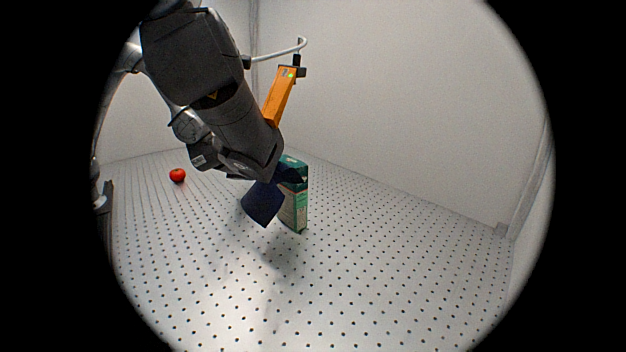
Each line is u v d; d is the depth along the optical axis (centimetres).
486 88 47.6
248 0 105.5
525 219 44.9
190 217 52.8
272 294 34.7
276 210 39.9
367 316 31.7
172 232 46.7
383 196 68.8
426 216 58.9
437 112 58.3
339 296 35.0
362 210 60.6
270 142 29.4
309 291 35.7
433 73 56.1
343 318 31.3
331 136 91.3
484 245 47.2
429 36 53.9
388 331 29.3
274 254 43.4
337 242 47.8
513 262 40.3
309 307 32.9
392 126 69.7
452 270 40.4
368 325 30.2
